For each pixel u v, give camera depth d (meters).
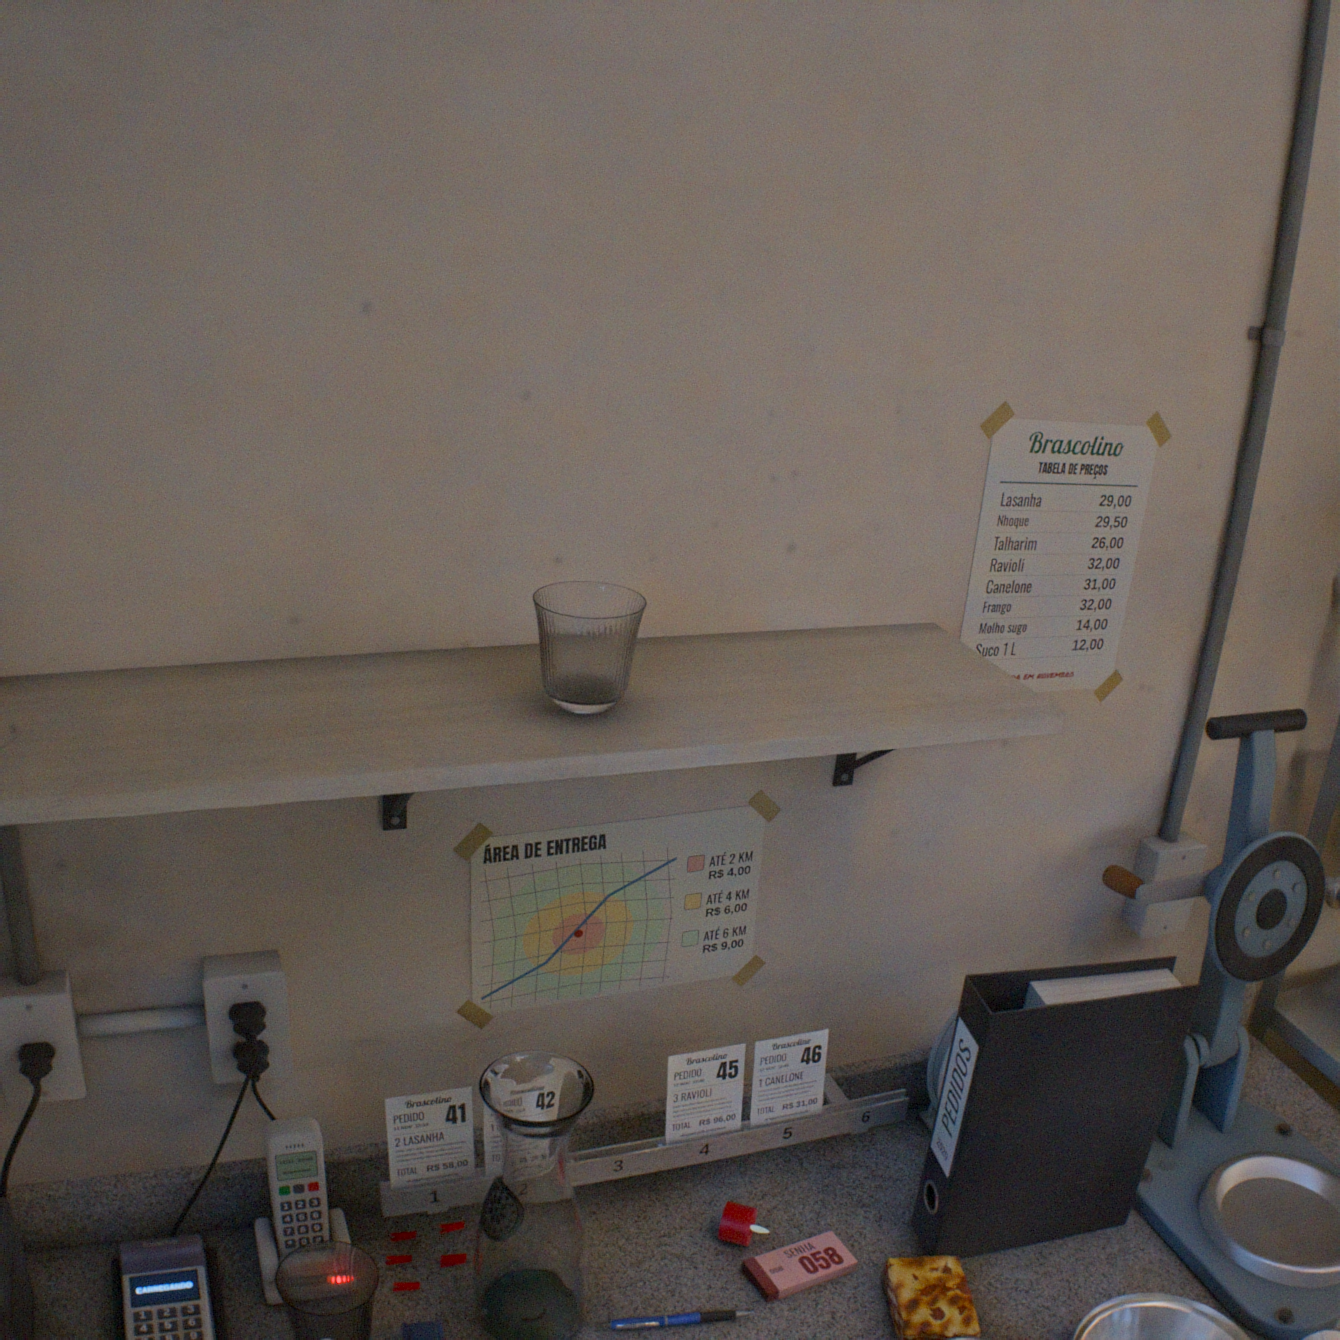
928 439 1.277
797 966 1.467
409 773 0.963
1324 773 1.565
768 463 1.227
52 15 0.879
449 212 1.044
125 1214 1.181
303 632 1.133
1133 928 1.602
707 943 1.409
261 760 0.955
